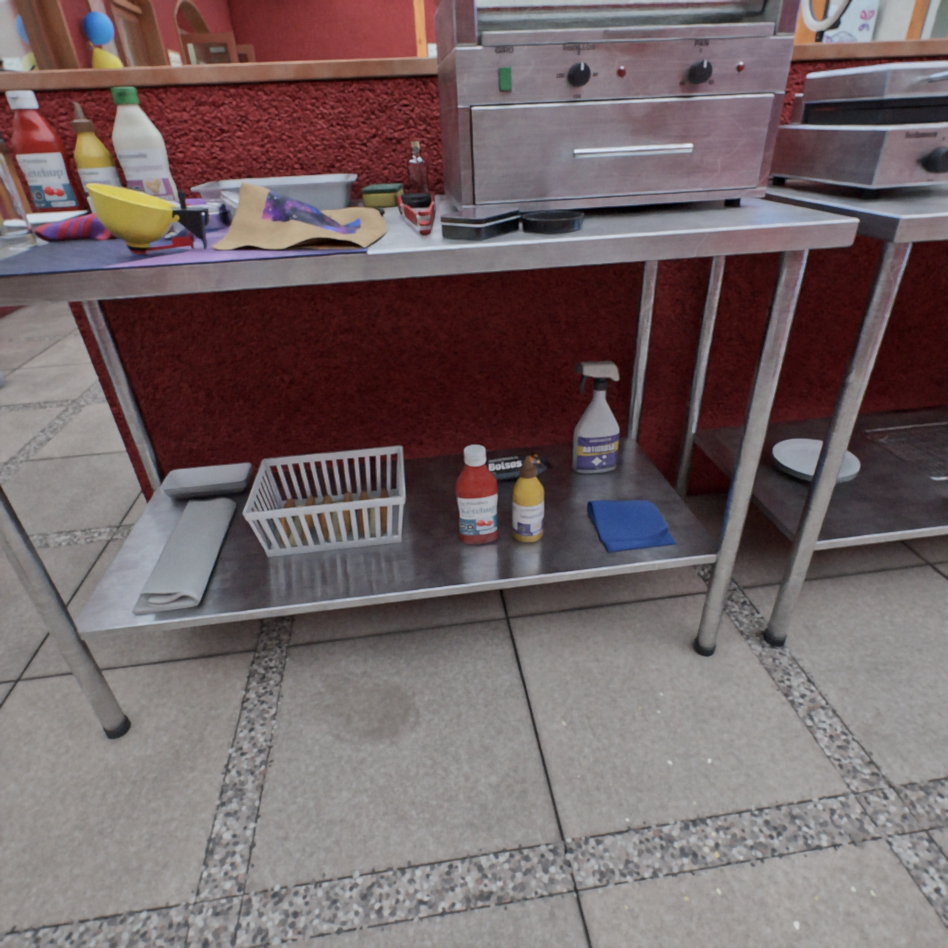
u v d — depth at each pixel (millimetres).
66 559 1622
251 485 1417
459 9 742
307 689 1215
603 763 1050
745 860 909
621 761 1052
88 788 1049
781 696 1155
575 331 1451
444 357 1440
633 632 1312
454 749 1086
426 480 1405
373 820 981
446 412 1516
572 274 1379
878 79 900
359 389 1453
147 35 7178
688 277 1420
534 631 1326
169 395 1397
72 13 5192
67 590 1511
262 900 887
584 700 1165
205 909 880
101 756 1102
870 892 863
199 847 955
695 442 1546
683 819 963
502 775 1040
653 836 943
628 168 858
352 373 1430
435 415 1516
